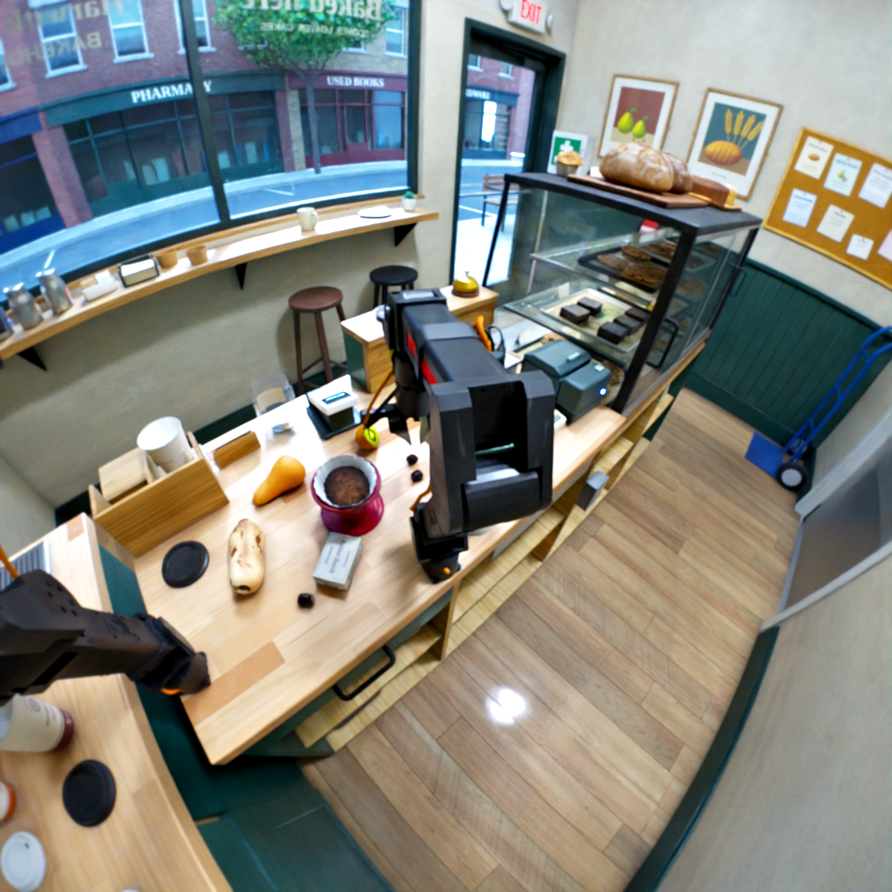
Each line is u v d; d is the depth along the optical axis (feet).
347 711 2.695
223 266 4.272
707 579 5.141
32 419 3.931
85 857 0.833
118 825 0.967
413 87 5.122
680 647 4.425
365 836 2.935
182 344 5.176
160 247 4.239
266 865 1.360
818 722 2.304
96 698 1.308
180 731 1.689
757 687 3.593
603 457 4.795
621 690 4.071
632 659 4.340
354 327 2.731
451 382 0.802
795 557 5.383
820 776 1.847
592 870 2.710
